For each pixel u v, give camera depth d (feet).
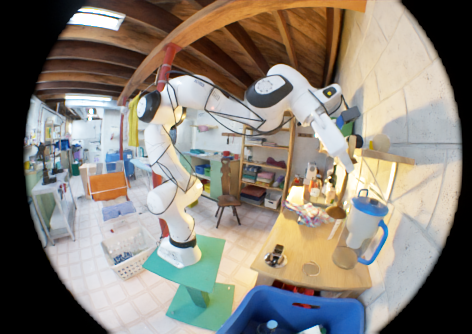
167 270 1.139
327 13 1.357
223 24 1.667
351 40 1.457
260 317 0.818
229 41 3.437
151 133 1.290
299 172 7.158
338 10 0.894
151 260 1.200
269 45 3.508
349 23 1.157
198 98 1.083
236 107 1.294
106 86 4.024
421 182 0.326
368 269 0.628
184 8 1.682
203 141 10.684
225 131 9.491
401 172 0.660
